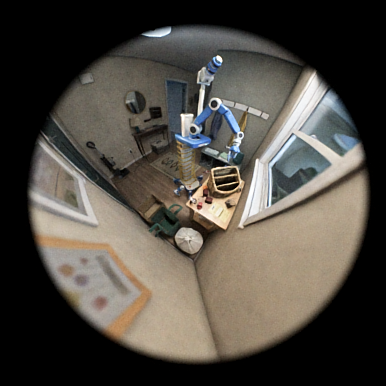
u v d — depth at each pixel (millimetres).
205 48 488
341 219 62
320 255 73
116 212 592
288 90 533
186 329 106
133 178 1847
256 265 214
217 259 514
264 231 287
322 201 114
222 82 899
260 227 327
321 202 116
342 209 64
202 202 842
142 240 570
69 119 473
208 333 109
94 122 843
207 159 2346
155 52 523
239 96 968
